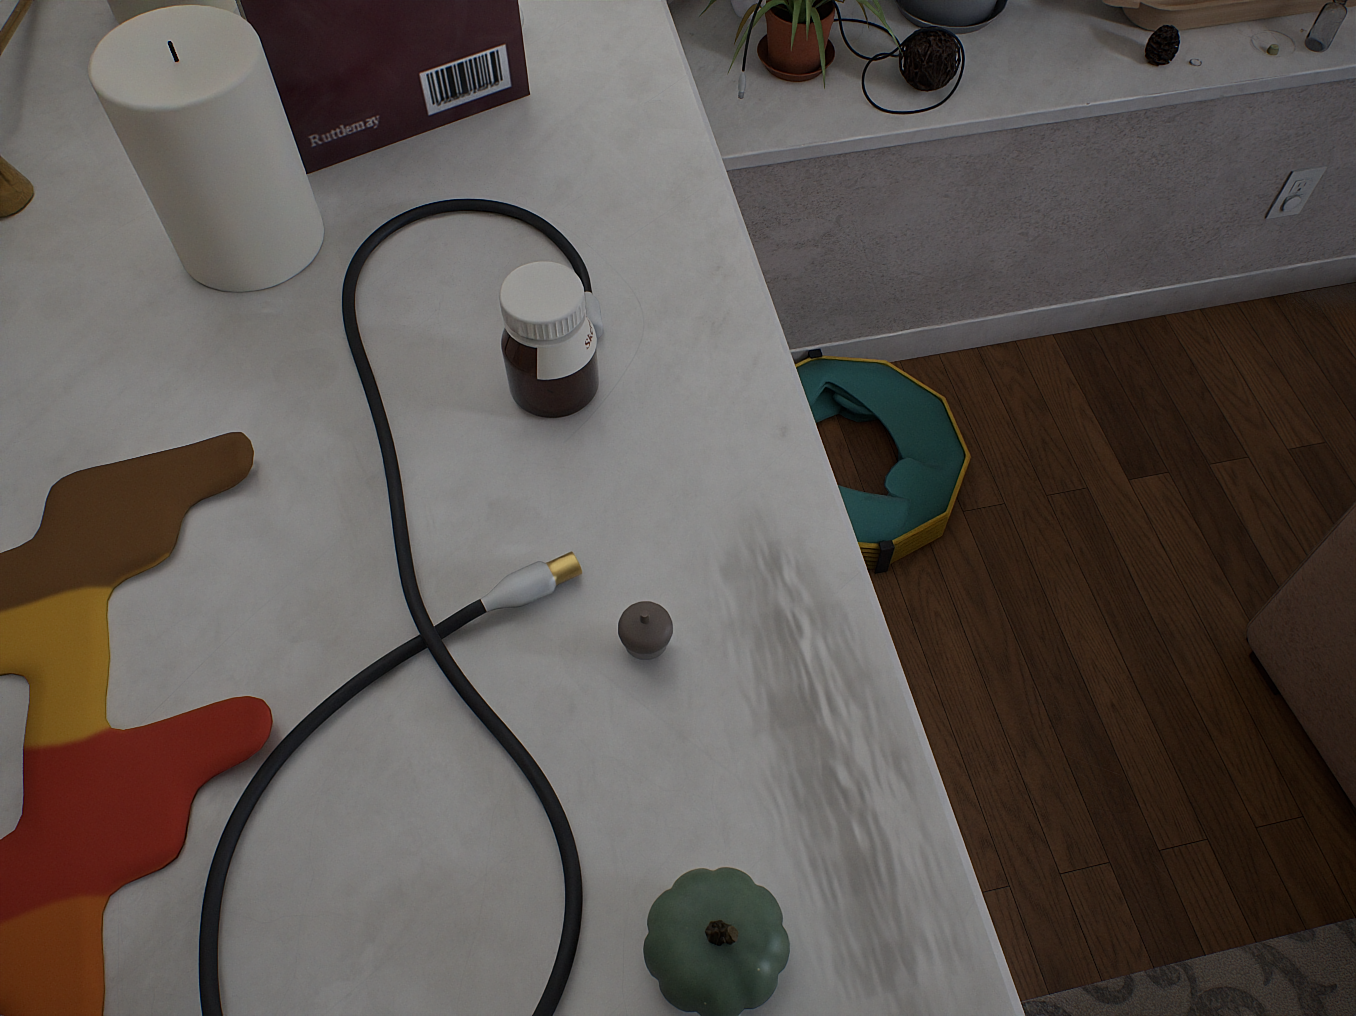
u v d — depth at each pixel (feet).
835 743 1.448
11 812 1.391
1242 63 6.239
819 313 7.080
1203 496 7.069
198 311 1.829
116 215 1.944
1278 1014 5.439
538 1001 1.281
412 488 1.651
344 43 1.854
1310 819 5.982
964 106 6.022
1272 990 5.497
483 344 1.798
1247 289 7.832
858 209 6.406
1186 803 6.022
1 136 2.049
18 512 1.622
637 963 1.304
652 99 2.121
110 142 2.043
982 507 7.010
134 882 1.347
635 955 1.309
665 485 1.658
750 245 1.934
